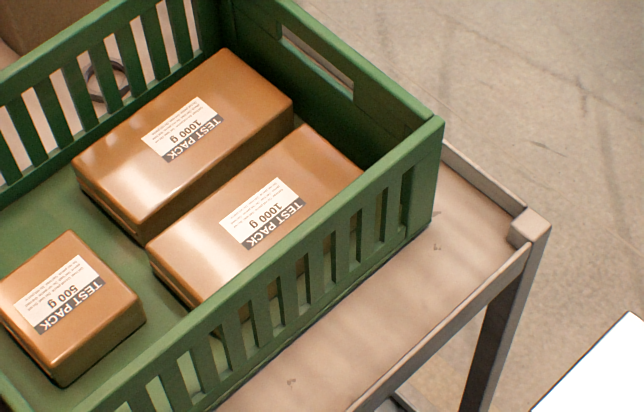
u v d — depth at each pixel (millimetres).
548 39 2225
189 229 919
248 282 771
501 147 2080
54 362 856
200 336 771
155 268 924
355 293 951
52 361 856
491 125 2110
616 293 1906
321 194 935
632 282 1917
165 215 949
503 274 934
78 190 1002
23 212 991
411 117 859
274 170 950
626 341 888
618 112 2120
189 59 1050
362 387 904
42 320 875
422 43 2226
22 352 915
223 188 941
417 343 894
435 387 1817
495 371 1223
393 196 876
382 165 821
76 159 961
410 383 1822
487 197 1002
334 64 906
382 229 919
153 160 958
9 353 914
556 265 1939
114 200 937
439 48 2218
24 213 990
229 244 910
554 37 2227
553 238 1969
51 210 991
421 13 2271
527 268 989
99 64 955
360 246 899
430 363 1841
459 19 2259
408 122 869
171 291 943
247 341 916
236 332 824
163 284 947
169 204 942
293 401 898
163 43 1003
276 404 897
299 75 980
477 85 2164
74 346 863
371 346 924
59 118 964
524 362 1839
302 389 904
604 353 883
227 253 905
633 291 1907
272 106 988
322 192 936
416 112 849
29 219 986
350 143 989
